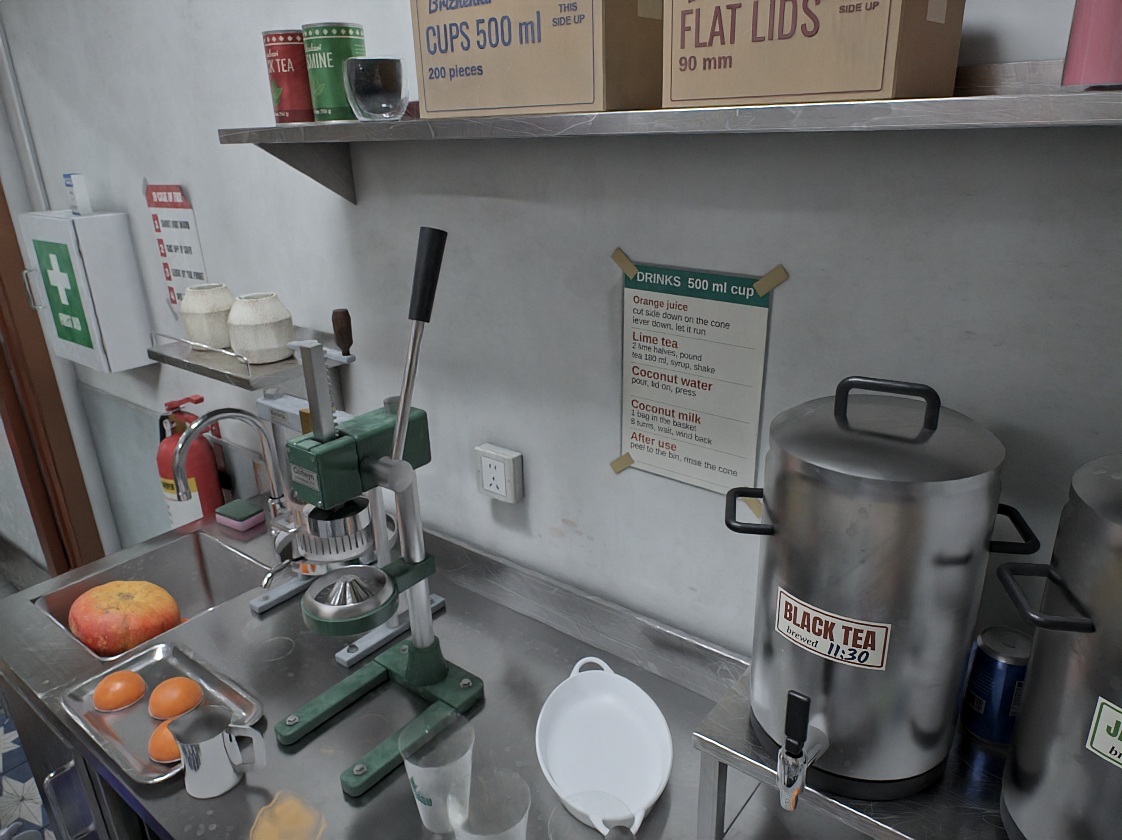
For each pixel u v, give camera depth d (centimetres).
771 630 78.2
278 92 116.3
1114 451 77.1
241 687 120.4
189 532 171.8
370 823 98.2
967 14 73.7
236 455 194.9
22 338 234.1
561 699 115.1
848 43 63.2
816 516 69.4
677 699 117.4
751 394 100.1
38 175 217.7
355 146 133.0
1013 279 78.0
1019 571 67.4
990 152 75.9
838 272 88.6
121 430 237.7
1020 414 81.3
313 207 145.4
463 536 147.3
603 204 105.5
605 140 102.3
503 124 85.2
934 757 76.5
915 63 64.2
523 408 126.9
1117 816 61.0
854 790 77.0
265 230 157.5
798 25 65.2
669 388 107.7
